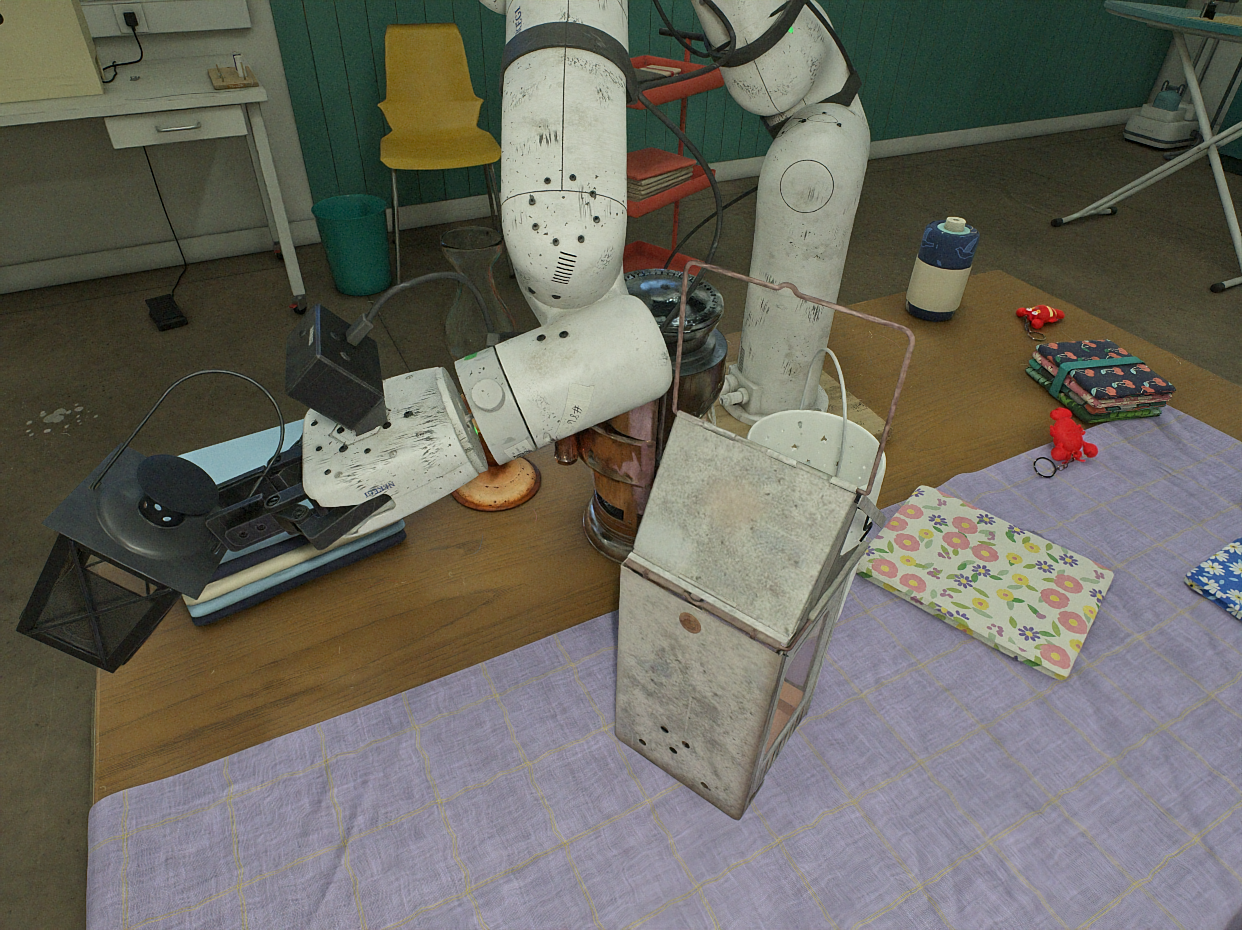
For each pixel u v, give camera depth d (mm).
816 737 568
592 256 441
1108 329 1105
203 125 2211
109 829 496
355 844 498
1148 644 644
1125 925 466
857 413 881
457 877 483
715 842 505
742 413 858
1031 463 842
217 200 2943
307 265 3019
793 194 700
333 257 2719
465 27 2995
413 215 3317
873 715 584
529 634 640
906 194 3871
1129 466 842
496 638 636
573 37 455
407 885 478
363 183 3150
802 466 399
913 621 659
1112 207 3705
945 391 958
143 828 499
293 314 2690
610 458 644
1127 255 3315
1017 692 603
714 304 594
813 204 700
